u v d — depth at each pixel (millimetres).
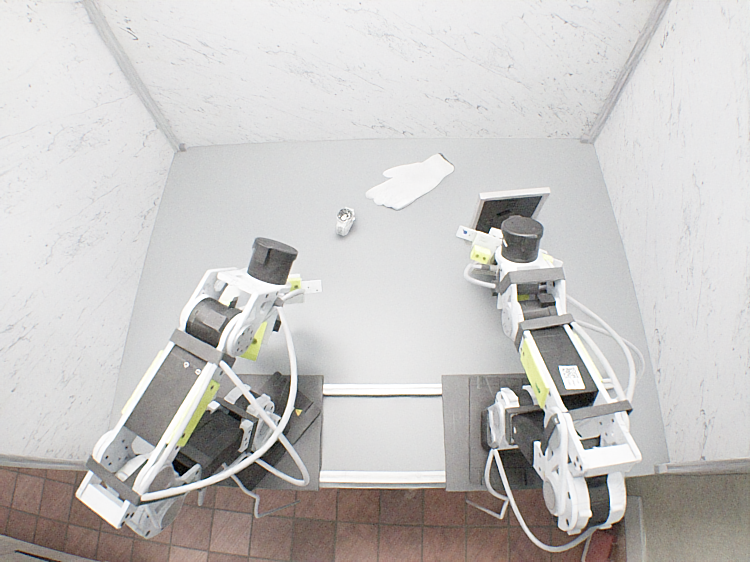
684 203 752
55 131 705
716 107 642
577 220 1026
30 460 605
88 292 811
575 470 426
